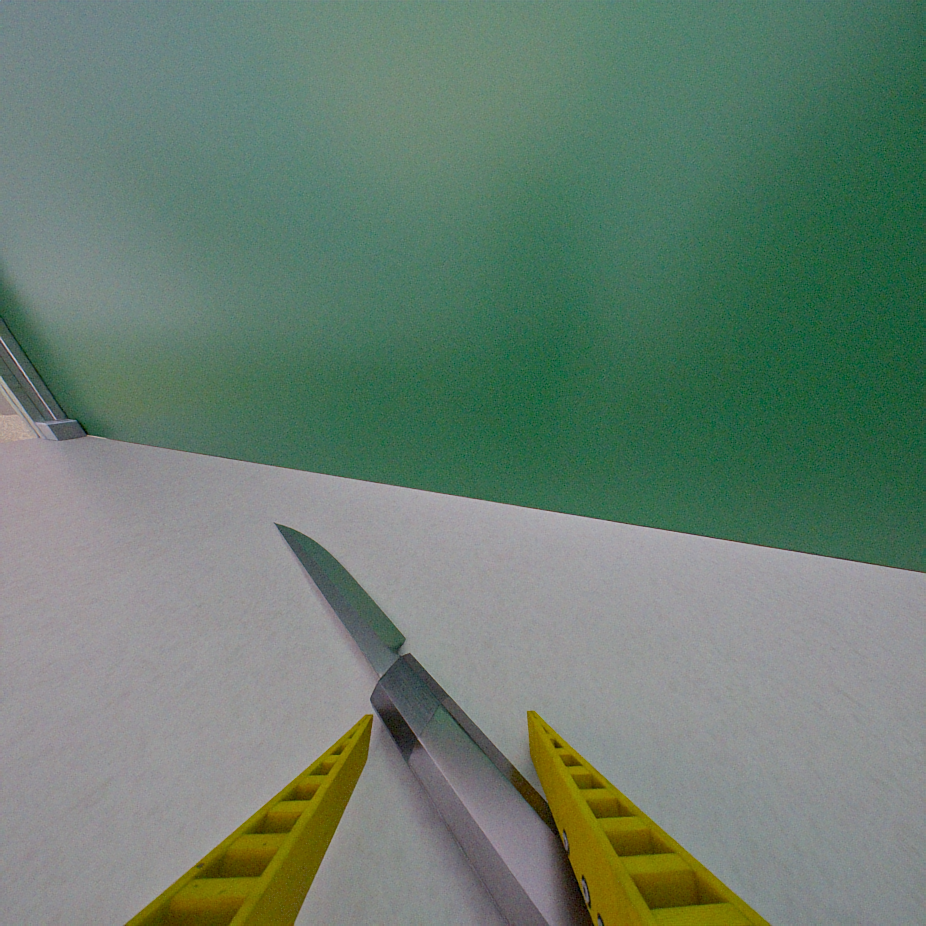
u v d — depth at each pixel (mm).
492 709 119
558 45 149
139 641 141
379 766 101
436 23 158
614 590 186
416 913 74
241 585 179
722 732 114
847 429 189
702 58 138
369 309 245
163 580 180
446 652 142
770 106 139
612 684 131
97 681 123
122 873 77
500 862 72
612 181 167
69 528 229
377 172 198
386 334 251
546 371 227
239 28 182
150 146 233
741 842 87
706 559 221
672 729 115
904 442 183
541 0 144
